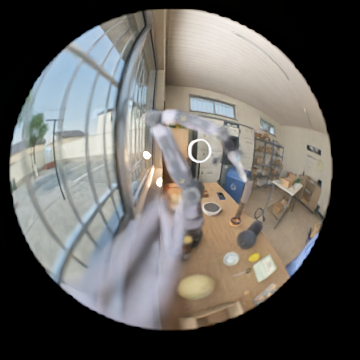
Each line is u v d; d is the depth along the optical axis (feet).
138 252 0.891
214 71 3.781
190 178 1.376
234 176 5.984
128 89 0.882
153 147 3.864
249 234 1.158
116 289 0.263
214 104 7.510
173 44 1.757
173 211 2.452
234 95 6.480
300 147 4.028
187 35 0.985
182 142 4.477
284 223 2.792
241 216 2.202
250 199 7.053
